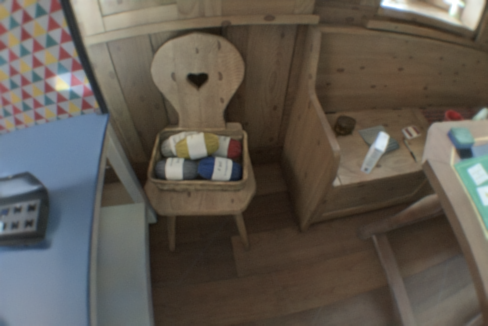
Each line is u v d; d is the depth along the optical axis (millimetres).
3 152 662
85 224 551
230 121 1253
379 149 880
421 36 952
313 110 993
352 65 1035
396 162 1039
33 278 458
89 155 667
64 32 534
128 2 692
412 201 1457
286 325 1067
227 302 1123
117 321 836
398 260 1243
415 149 1089
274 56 1015
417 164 1038
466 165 650
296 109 1180
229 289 1159
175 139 950
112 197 1406
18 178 460
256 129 1346
